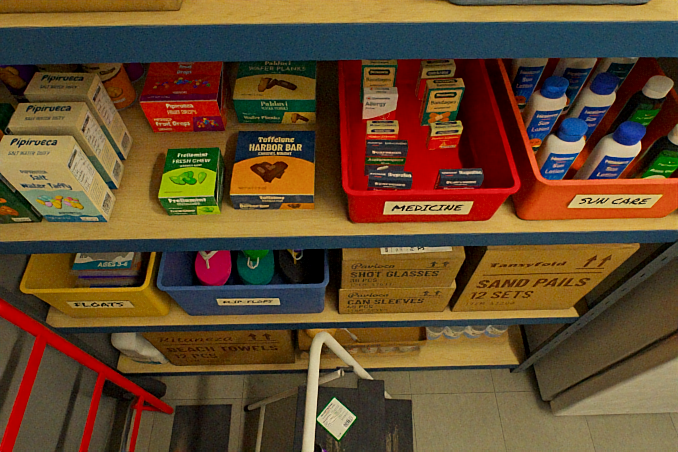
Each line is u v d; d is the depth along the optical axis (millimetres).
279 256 1220
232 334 1314
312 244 838
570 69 870
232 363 1567
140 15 464
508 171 766
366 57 494
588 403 1338
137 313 1166
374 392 1192
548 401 1620
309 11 468
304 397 1184
